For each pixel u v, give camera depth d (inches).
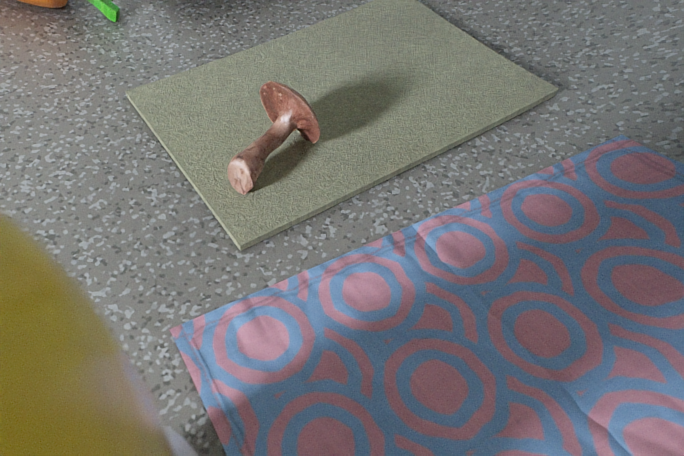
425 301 7.66
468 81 10.62
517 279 7.87
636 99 10.24
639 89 10.39
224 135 9.75
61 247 8.38
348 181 9.00
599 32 11.48
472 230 8.47
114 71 11.26
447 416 6.62
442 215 8.65
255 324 7.43
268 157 9.39
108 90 10.87
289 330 7.36
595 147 9.55
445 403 6.72
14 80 10.96
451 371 6.99
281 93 8.50
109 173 9.41
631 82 10.52
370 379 6.92
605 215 8.61
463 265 8.05
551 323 7.41
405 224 8.62
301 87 10.62
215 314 7.54
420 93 10.44
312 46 11.48
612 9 11.83
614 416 6.62
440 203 8.90
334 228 8.59
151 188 9.18
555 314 7.51
